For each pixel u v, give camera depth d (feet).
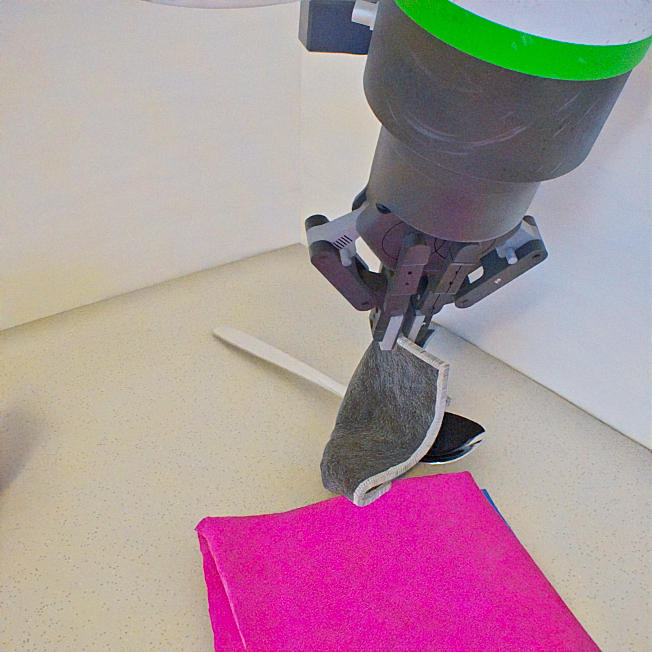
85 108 1.932
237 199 2.357
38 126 1.874
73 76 1.874
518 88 0.790
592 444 1.644
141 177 2.121
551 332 1.786
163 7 1.939
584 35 0.724
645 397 1.609
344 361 1.930
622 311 1.597
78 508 1.442
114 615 1.220
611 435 1.672
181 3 0.476
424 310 1.338
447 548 1.320
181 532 1.398
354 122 2.161
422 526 1.368
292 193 2.479
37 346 1.964
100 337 2.011
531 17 0.712
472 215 1.012
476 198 0.985
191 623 1.214
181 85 2.073
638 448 1.630
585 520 1.435
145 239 2.216
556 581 1.301
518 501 1.485
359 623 1.175
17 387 1.796
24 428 1.657
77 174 1.998
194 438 1.647
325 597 1.221
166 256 2.286
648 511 1.453
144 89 2.011
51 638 1.169
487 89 0.800
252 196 2.387
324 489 1.513
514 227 1.182
